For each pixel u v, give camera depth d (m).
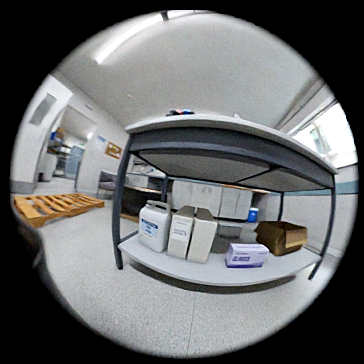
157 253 0.330
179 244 0.330
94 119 1.131
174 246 0.332
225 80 0.692
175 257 0.323
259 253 0.227
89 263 0.188
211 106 1.348
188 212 0.444
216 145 0.249
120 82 0.700
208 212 0.511
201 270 0.252
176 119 0.255
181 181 1.983
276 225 0.452
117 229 0.306
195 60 0.456
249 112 1.150
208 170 0.498
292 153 0.172
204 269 0.258
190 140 0.271
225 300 0.161
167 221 0.374
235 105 1.132
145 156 0.414
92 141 1.327
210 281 0.190
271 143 0.203
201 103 1.326
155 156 0.400
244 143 0.229
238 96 0.908
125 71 0.509
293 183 0.284
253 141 0.222
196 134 0.269
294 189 0.377
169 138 0.290
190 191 1.909
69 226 0.307
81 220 0.484
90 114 0.966
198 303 0.165
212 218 0.378
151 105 1.465
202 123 0.253
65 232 0.229
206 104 1.325
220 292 0.217
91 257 0.232
